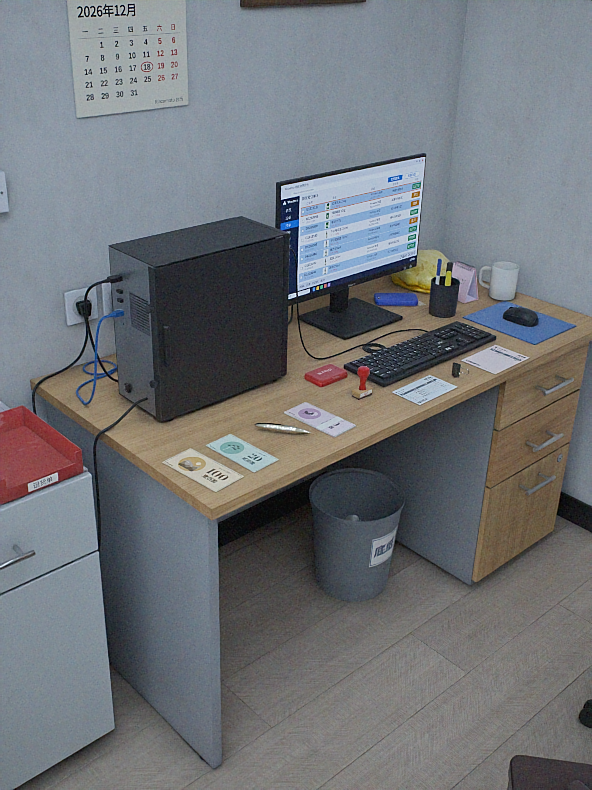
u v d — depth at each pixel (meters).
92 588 1.872
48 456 1.803
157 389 1.896
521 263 2.810
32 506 1.692
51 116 1.922
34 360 2.107
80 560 1.822
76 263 2.091
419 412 2.016
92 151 2.017
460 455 2.506
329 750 2.104
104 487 2.027
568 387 2.565
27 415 1.886
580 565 2.748
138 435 1.894
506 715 2.212
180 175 2.202
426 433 2.580
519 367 2.248
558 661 2.381
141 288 1.829
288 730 2.154
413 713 2.210
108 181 2.072
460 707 2.231
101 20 1.917
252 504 2.832
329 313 2.493
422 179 2.485
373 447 2.770
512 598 2.603
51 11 1.841
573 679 2.325
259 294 1.986
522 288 2.835
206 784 2.013
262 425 1.915
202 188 2.261
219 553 2.757
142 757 2.074
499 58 2.657
